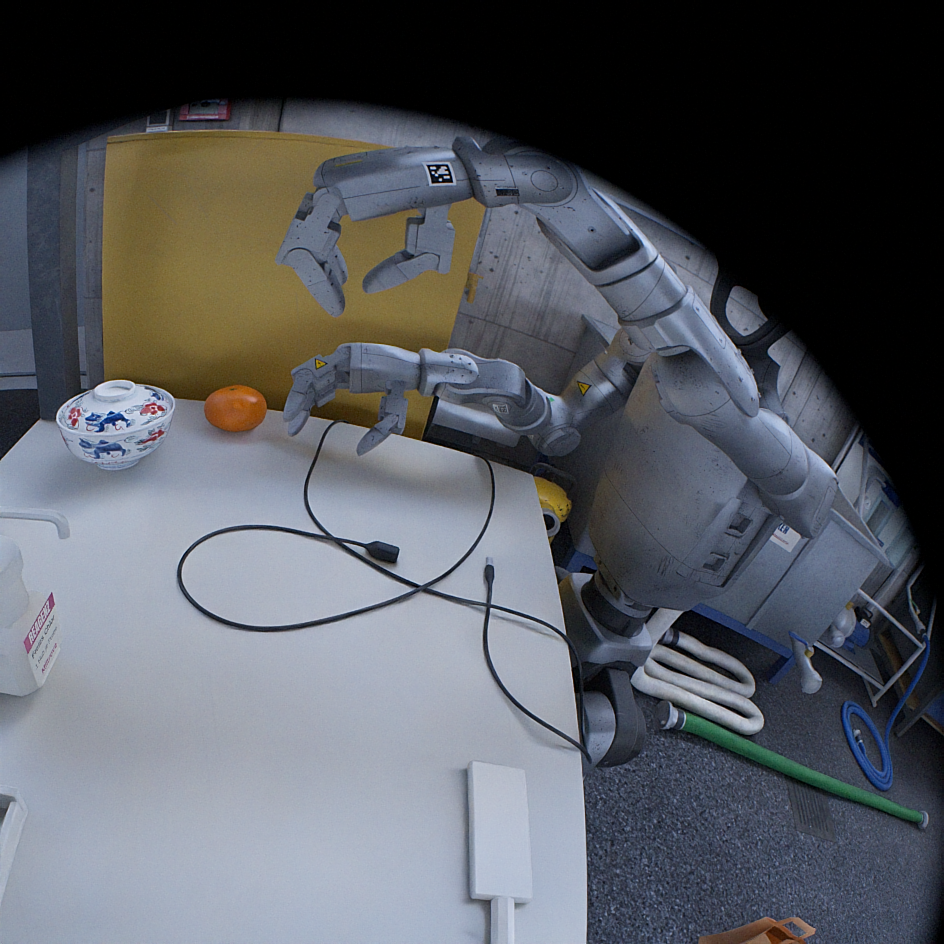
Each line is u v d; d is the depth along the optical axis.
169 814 0.394
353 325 0.610
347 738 0.436
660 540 0.507
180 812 0.396
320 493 0.575
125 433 0.498
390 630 0.491
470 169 0.177
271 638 0.473
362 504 0.573
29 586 0.479
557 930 0.380
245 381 0.710
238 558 0.514
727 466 0.387
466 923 0.378
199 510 0.544
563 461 1.787
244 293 0.589
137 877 0.372
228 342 0.658
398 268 0.269
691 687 1.665
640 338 0.246
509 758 0.443
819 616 1.474
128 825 0.388
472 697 0.467
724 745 1.591
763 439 0.262
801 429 1.496
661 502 0.484
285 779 0.415
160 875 0.374
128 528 0.523
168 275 0.570
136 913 0.361
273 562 0.516
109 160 0.402
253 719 0.435
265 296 0.590
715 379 0.237
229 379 0.710
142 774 0.406
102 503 0.540
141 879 0.372
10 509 0.300
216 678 0.449
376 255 0.514
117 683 0.439
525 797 0.416
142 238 0.518
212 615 0.474
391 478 0.605
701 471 0.415
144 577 0.494
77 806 0.390
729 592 1.572
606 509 0.585
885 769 1.713
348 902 0.378
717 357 0.220
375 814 0.409
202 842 0.388
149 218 0.490
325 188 0.201
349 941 0.366
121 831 0.385
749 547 0.465
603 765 0.716
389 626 0.493
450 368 0.504
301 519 0.550
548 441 0.608
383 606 0.503
